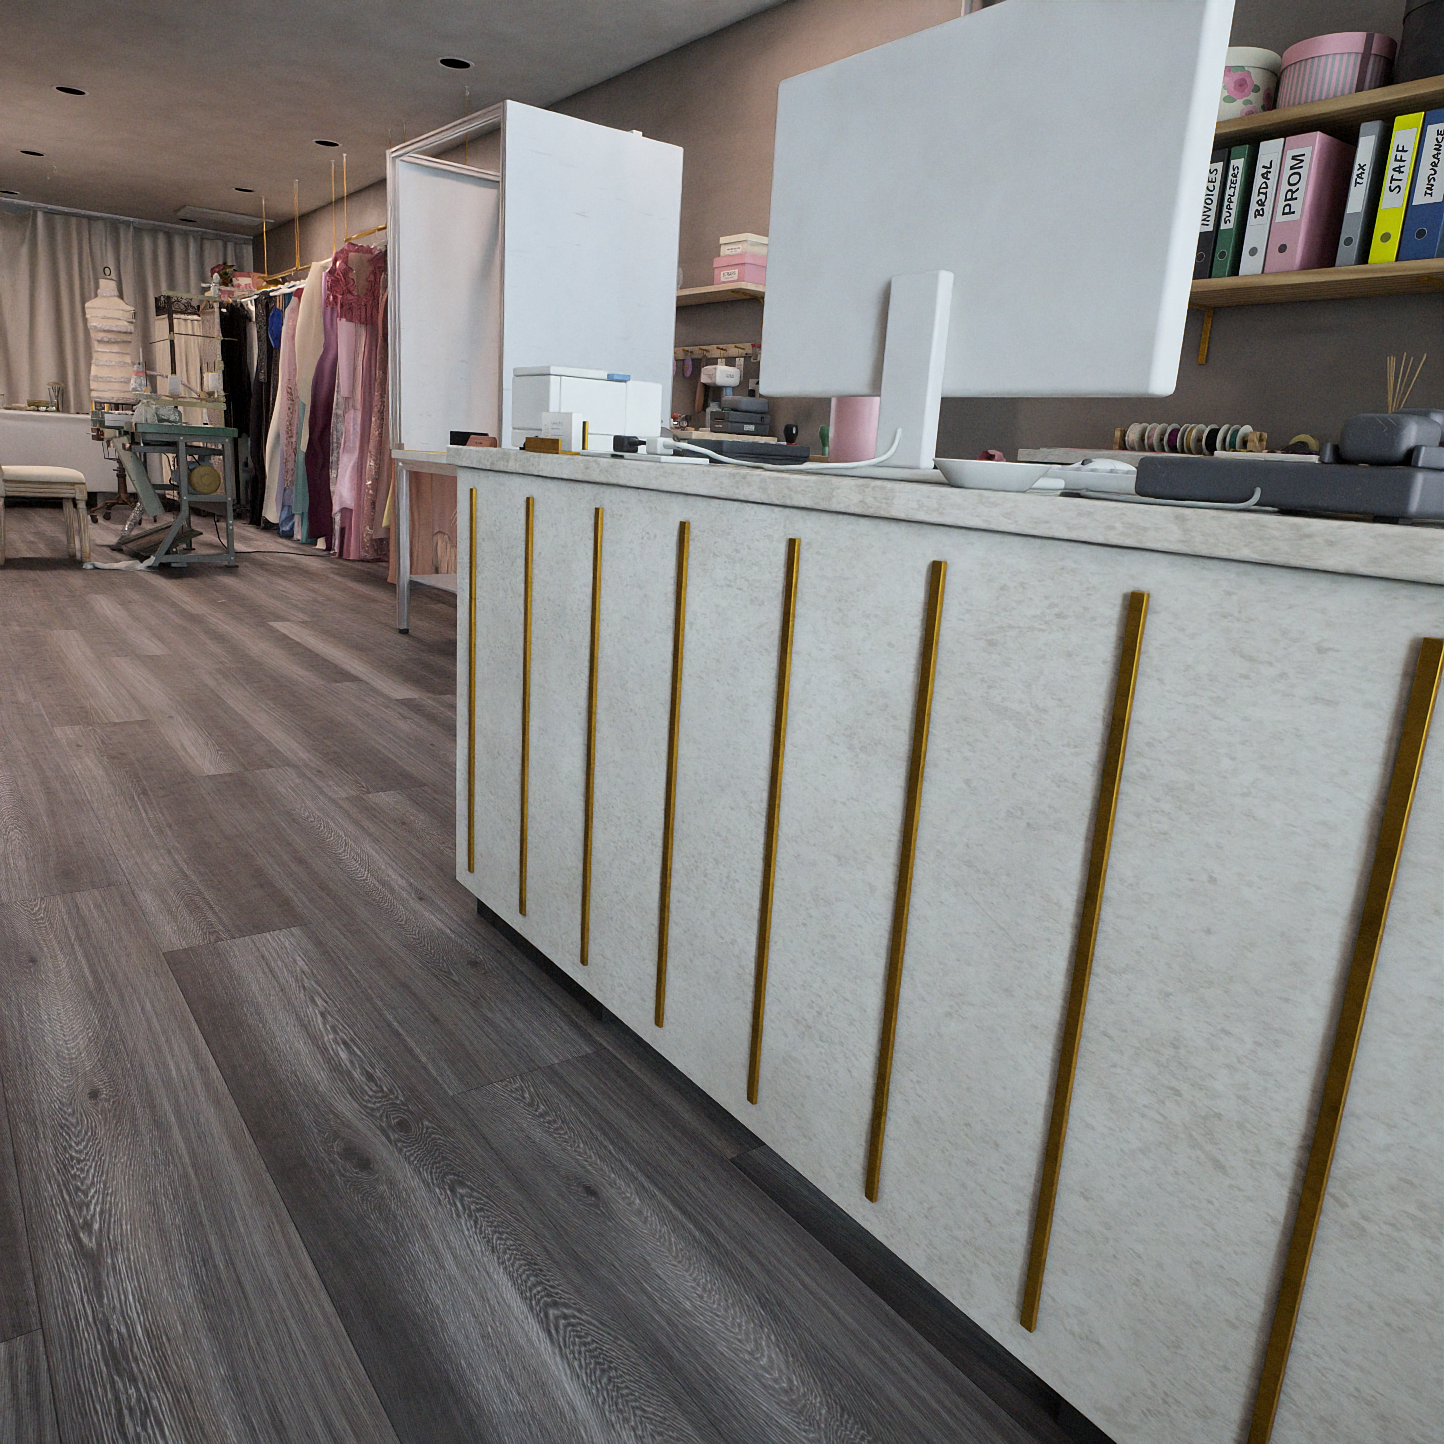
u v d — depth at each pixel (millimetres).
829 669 1044
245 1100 1322
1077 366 960
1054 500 810
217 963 1650
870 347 1160
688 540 1210
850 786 1035
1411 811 643
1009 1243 928
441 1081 1386
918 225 1091
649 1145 1286
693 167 4620
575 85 5206
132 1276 1042
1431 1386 664
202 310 8552
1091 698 812
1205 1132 770
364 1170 1211
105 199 8748
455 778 2607
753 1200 1203
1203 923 756
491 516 1614
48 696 3112
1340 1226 699
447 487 5823
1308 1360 725
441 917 1855
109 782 2424
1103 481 1163
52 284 9249
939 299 1055
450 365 4343
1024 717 863
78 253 9299
